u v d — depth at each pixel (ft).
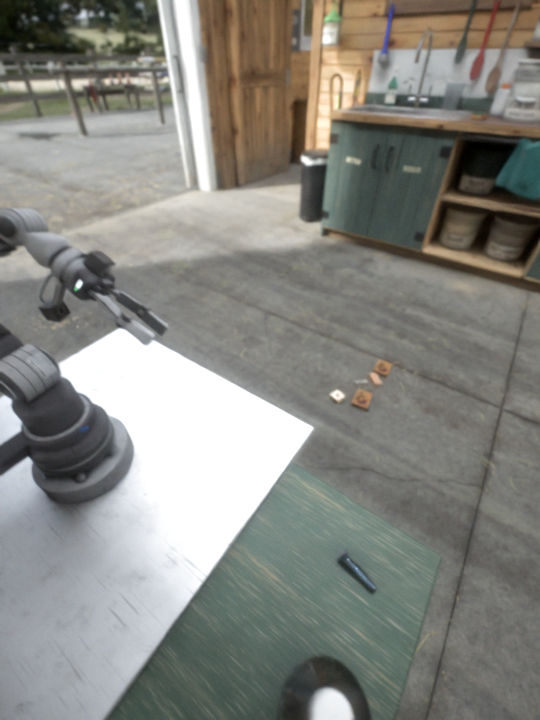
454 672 2.746
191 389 2.635
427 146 6.843
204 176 12.391
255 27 10.830
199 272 7.886
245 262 8.288
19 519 1.885
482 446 4.361
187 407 2.499
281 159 14.466
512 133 5.945
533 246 7.690
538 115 6.058
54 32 114.681
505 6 6.432
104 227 9.962
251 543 1.827
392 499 3.827
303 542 1.832
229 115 11.571
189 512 1.919
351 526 1.897
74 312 6.616
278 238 9.415
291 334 6.121
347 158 7.879
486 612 3.047
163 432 2.330
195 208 11.277
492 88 7.051
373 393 5.046
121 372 2.774
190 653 1.487
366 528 1.889
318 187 9.688
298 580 1.698
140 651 1.468
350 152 7.769
